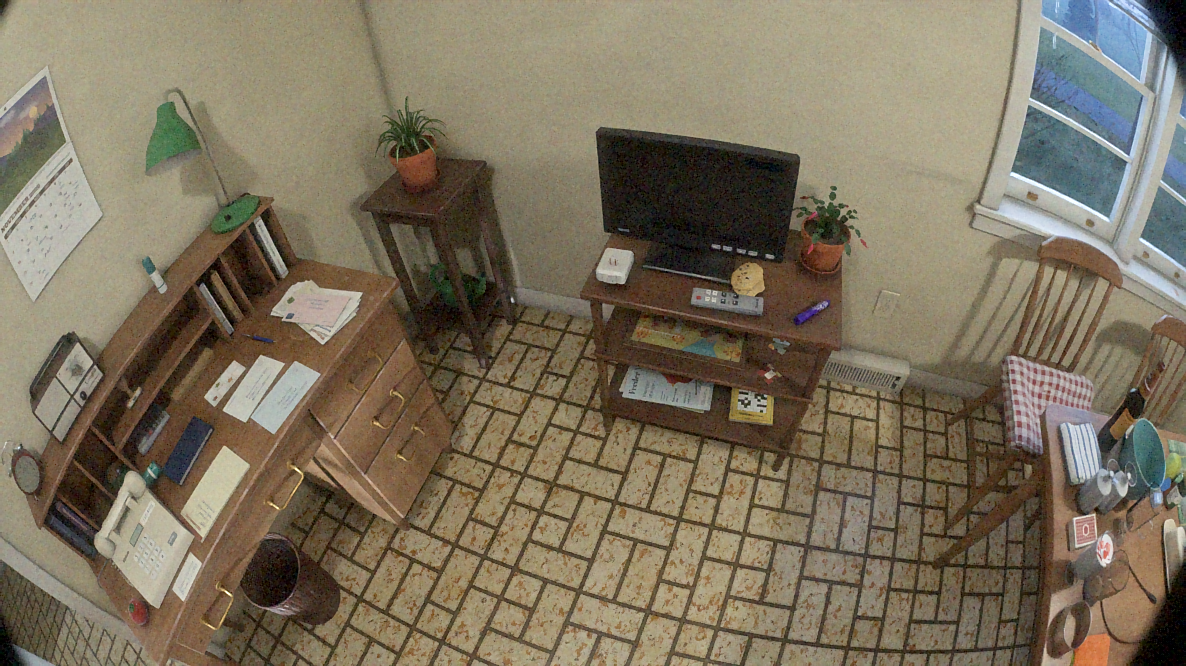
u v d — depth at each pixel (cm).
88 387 69.6
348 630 127.1
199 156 99.7
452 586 138.0
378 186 171.0
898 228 129.2
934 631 104.4
